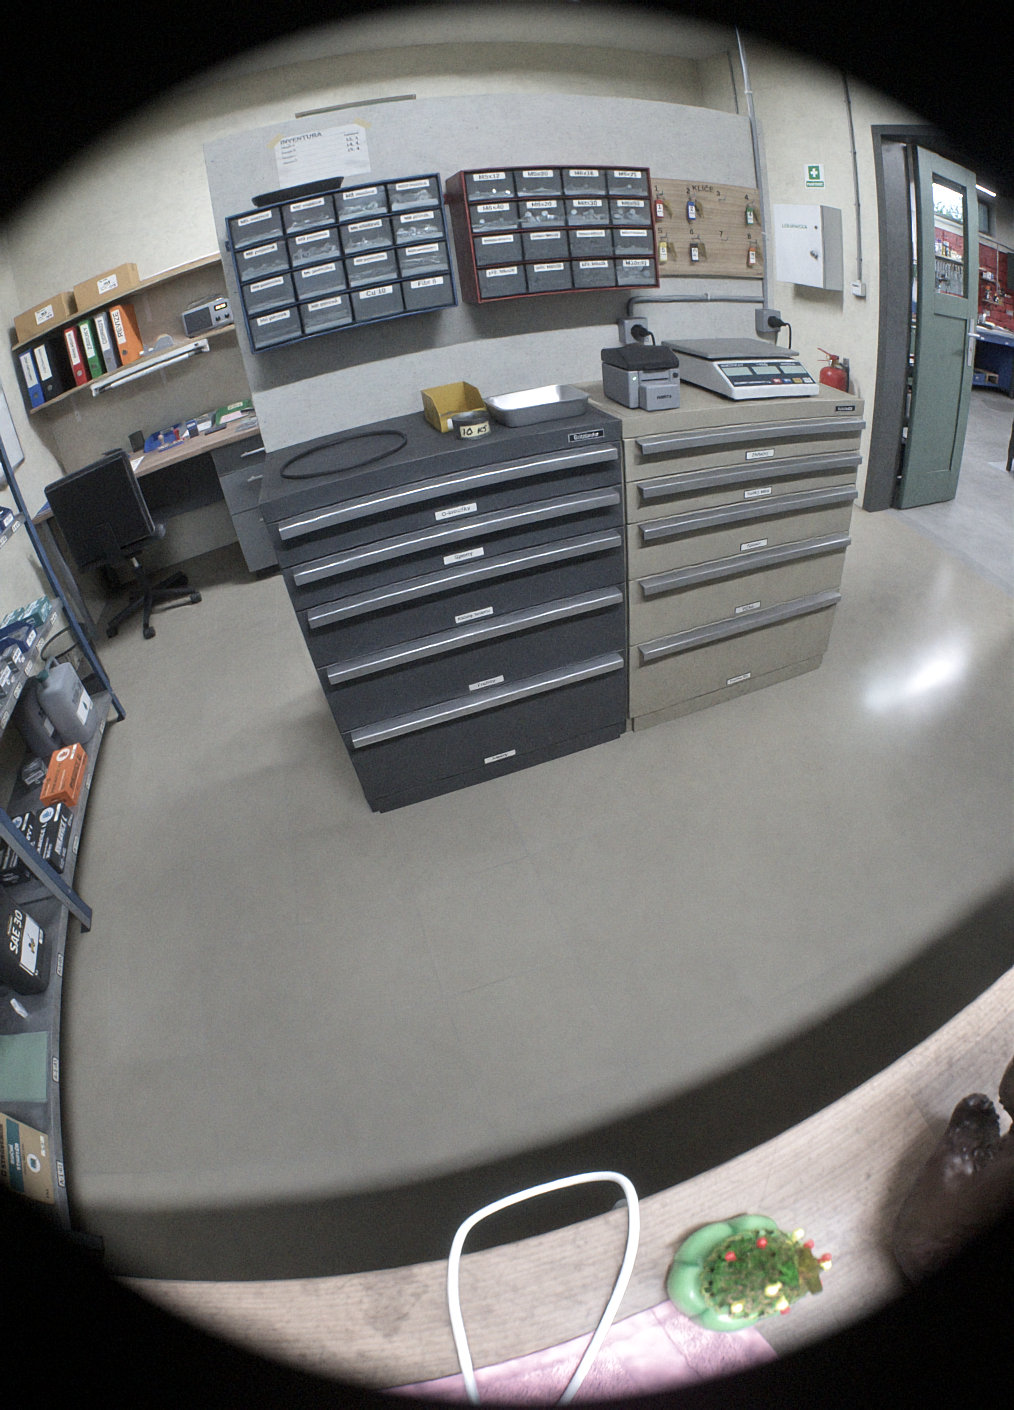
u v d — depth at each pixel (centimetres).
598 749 180.2
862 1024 107.8
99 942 139.5
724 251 136.5
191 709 215.5
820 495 148.3
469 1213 89.1
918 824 144.1
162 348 231.6
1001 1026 28.2
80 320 218.2
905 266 198.2
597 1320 20.1
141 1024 121.1
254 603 270.3
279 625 252.1
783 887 138.1
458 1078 112.5
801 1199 23.8
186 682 229.4
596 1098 106.5
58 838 145.0
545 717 167.4
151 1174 90.4
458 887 149.8
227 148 86.3
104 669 247.1
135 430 269.2
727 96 212.8
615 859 151.3
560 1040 117.4
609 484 131.7
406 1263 80.4
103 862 161.9
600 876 148.0
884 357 228.5
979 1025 28.9
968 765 155.5
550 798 168.4
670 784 167.3
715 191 123.6
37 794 167.4
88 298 196.3
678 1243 23.3
